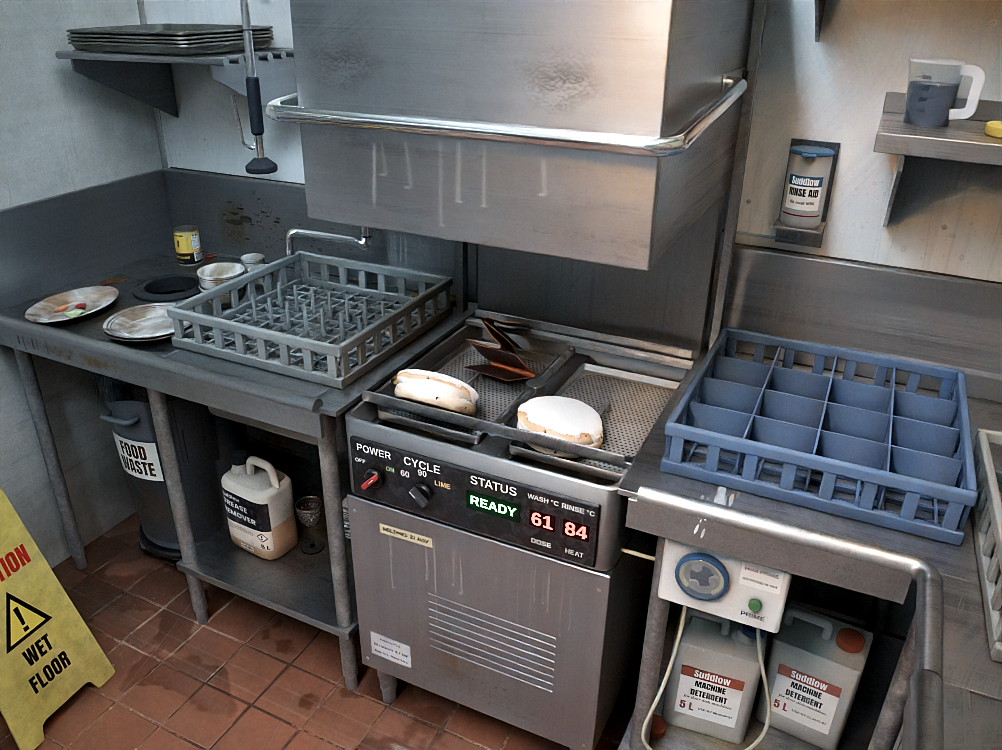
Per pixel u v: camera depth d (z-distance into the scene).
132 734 1.919
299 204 2.319
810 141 1.674
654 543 1.865
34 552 1.910
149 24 2.259
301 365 1.792
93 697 2.017
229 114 2.340
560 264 1.973
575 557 1.494
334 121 1.257
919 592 1.139
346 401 1.666
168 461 2.012
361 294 2.210
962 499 1.217
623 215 1.179
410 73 1.238
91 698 2.014
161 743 1.898
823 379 1.612
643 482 1.409
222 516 2.403
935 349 1.707
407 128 1.205
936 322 1.684
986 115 1.510
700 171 1.394
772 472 1.429
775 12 1.610
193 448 2.247
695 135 1.109
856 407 1.604
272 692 2.050
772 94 1.678
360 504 1.717
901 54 1.543
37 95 2.104
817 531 1.250
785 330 1.838
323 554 2.207
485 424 1.562
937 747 0.896
